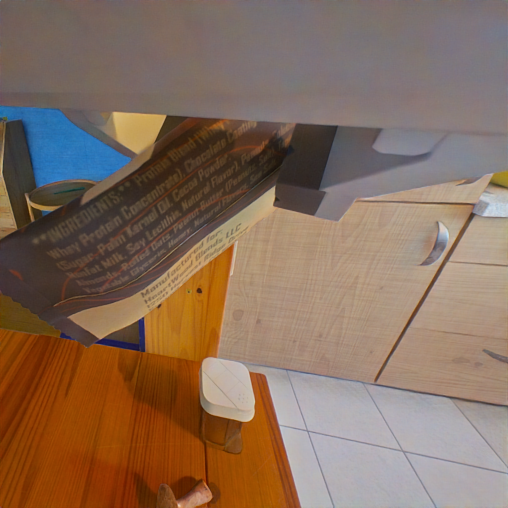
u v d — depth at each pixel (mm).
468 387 932
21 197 2177
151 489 264
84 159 2184
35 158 2287
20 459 293
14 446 304
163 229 59
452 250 752
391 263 804
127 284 64
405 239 765
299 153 58
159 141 59
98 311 73
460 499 800
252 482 264
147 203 54
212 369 286
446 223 722
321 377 1149
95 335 87
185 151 56
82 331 82
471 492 812
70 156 2201
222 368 286
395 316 878
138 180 53
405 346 919
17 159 2103
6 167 1977
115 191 53
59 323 73
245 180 67
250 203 75
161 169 55
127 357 396
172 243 64
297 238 838
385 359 961
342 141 53
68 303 67
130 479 272
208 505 252
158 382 359
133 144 74
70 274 57
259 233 861
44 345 424
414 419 990
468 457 885
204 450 292
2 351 419
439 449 908
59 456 293
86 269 56
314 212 62
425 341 893
